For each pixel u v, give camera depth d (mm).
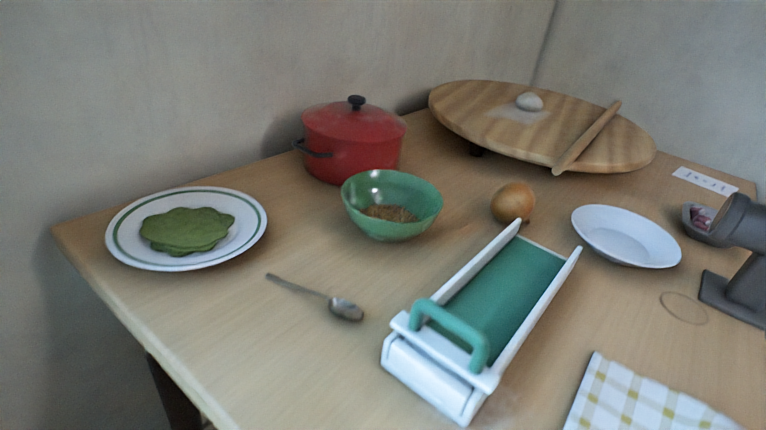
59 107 503
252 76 697
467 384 375
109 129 557
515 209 641
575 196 809
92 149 552
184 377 382
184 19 573
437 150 900
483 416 389
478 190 771
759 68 1361
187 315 436
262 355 409
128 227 521
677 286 608
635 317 537
